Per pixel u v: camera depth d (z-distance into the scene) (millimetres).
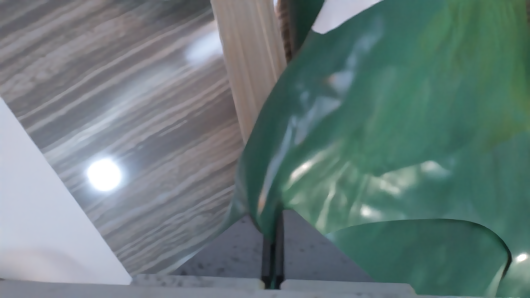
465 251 173
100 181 246
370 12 112
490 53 167
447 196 166
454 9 132
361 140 118
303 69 111
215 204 253
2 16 229
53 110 238
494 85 176
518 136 187
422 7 117
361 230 155
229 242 98
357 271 89
